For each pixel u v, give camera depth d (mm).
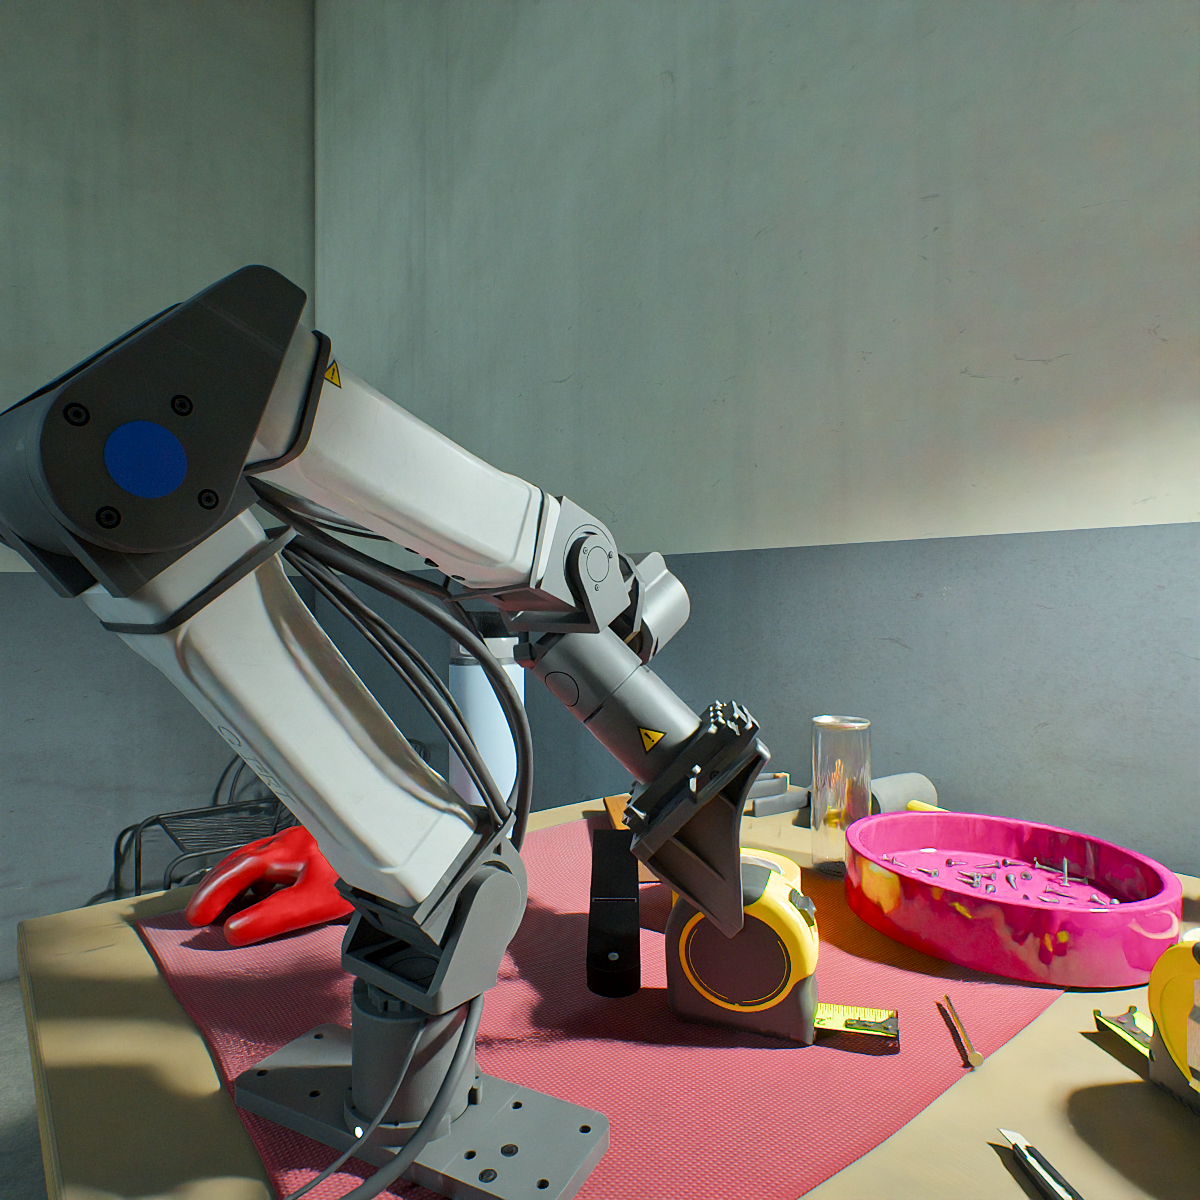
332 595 324
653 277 1438
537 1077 443
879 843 752
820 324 1155
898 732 1058
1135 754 843
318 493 361
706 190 1334
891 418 1066
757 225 1248
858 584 1106
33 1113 1698
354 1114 382
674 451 1395
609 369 1537
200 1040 482
